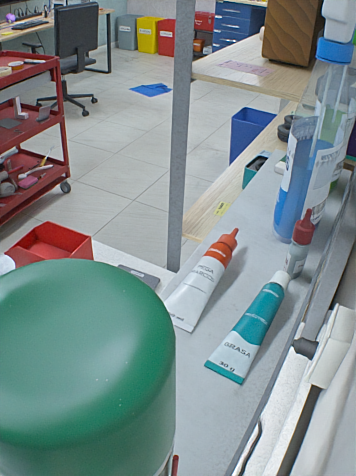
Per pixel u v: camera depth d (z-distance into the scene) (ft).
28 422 0.277
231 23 14.110
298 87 2.242
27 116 7.524
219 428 0.942
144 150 10.159
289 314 1.237
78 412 0.287
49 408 0.288
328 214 1.665
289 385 2.314
